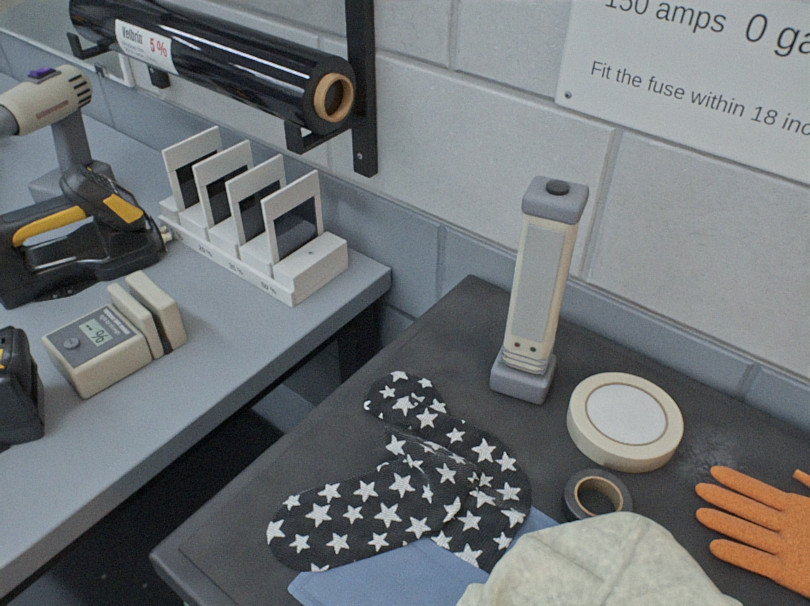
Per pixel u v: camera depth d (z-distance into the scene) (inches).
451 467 23.20
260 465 24.89
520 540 21.09
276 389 59.26
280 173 37.19
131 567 52.68
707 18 21.21
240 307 36.08
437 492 22.75
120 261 37.14
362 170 34.90
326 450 25.22
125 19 34.81
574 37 24.34
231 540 22.43
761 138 22.09
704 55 21.85
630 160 25.75
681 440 25.61
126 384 31.87
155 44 33.73
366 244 39.41
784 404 27.13
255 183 35.97
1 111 37.12
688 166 24.40
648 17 22.33
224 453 60.92
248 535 22.57
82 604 50.46
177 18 33.14
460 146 30.81
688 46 22.01
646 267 27.86
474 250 33.87
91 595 50.98
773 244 23.93
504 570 20.31
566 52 24.84
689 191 24.89
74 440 29.38
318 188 36.08
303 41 33.72
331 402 27.20
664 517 23.12
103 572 52.37
